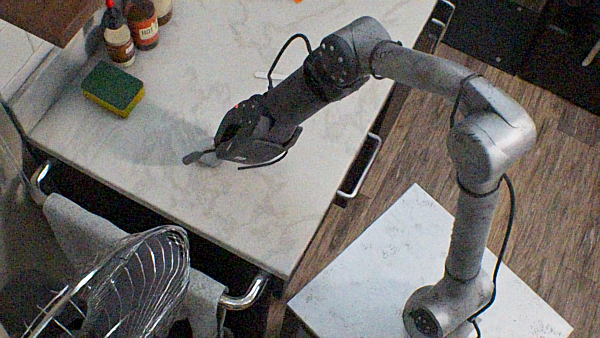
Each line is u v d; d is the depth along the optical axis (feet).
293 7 4.145
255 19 4.083
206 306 3.522
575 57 6.921
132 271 2.814
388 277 3.499
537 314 3.450
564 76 7.226
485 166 2.120
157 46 3.946
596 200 7.010
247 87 3.851
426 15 4.189
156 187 3.529
